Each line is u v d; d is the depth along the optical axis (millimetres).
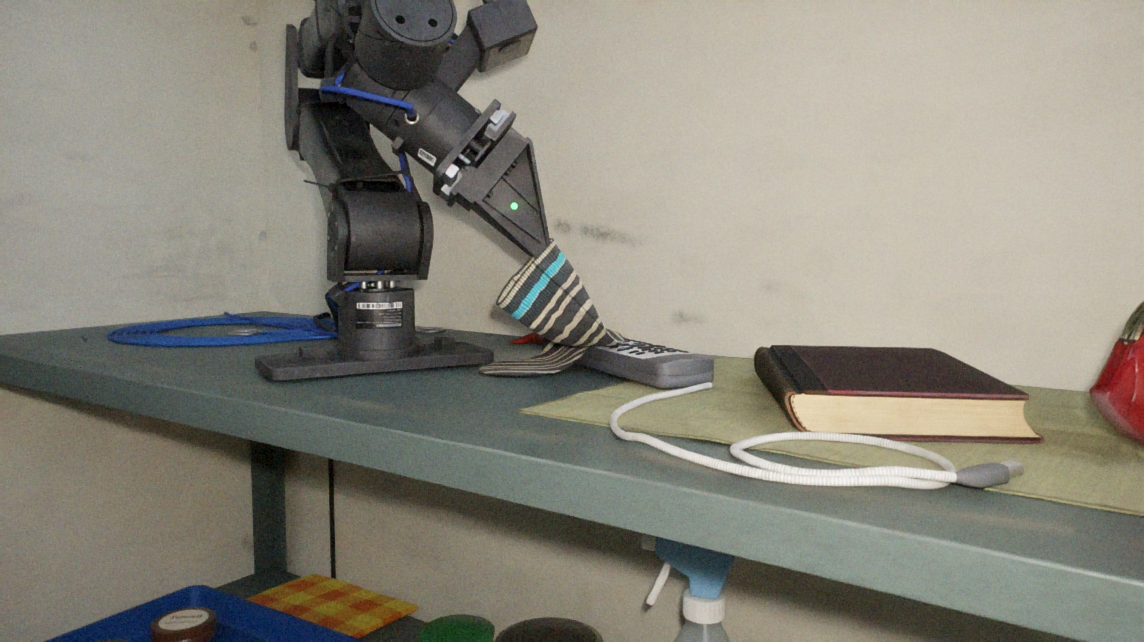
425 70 640
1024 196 706
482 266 1044
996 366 728
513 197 714
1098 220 679
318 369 710
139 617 1083
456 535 1107
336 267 722
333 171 765
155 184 1144
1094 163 677
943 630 772
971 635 759
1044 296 704
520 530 1045
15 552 1042
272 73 1238
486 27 682
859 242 784
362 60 643
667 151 887
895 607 794
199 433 1216
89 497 1104
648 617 949
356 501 1213
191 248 1189
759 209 835
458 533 1105
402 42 604
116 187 1105
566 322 708
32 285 1036
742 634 885
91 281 1088
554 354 789
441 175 659
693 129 868
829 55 785
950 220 739
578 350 753
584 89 939
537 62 971
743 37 830
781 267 828
